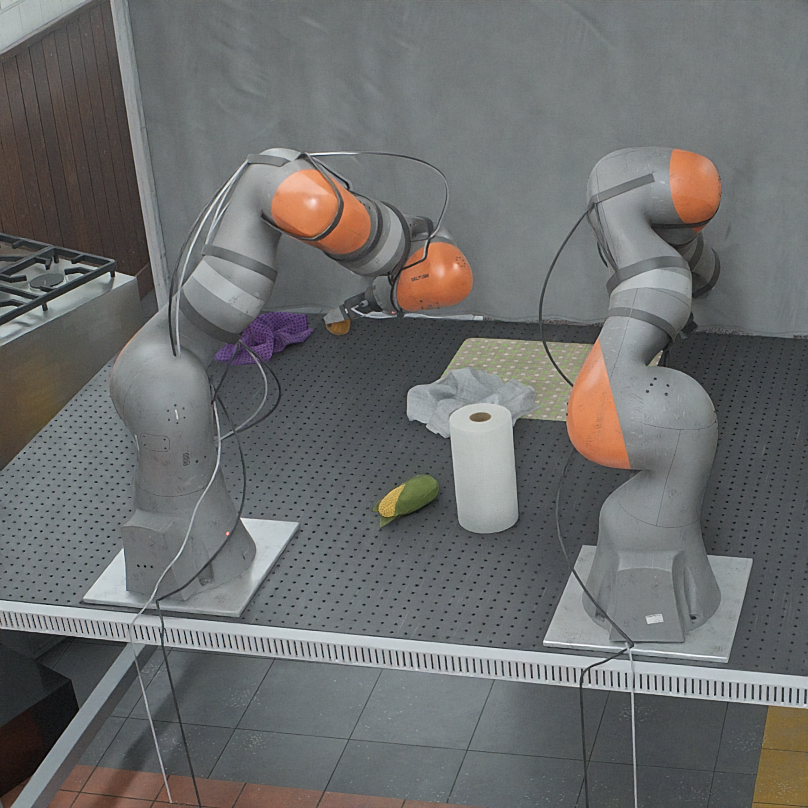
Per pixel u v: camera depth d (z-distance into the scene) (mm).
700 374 3711
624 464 2728
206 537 2985
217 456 2968
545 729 4124
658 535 2785
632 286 2733
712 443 2734
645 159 2774
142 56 3761
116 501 3310
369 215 2886
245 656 4405
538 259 3893
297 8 3621
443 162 3795
